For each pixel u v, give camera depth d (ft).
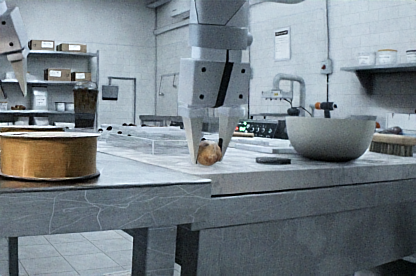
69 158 1.427
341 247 2.387
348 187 1.915
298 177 1.807
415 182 2.111
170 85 20.537
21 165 1.435
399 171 2.054
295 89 12.877
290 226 2.228
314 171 1.835
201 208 1.467
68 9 20.267
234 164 1.934
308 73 12.286
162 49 21.108
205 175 1.657
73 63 20.590
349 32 10.600
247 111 15.259
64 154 1.419
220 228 1.796
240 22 1.621
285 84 13.303
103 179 1.459
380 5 9.464
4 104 19.155
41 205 1.305
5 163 1.489
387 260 2.573
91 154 1.494
